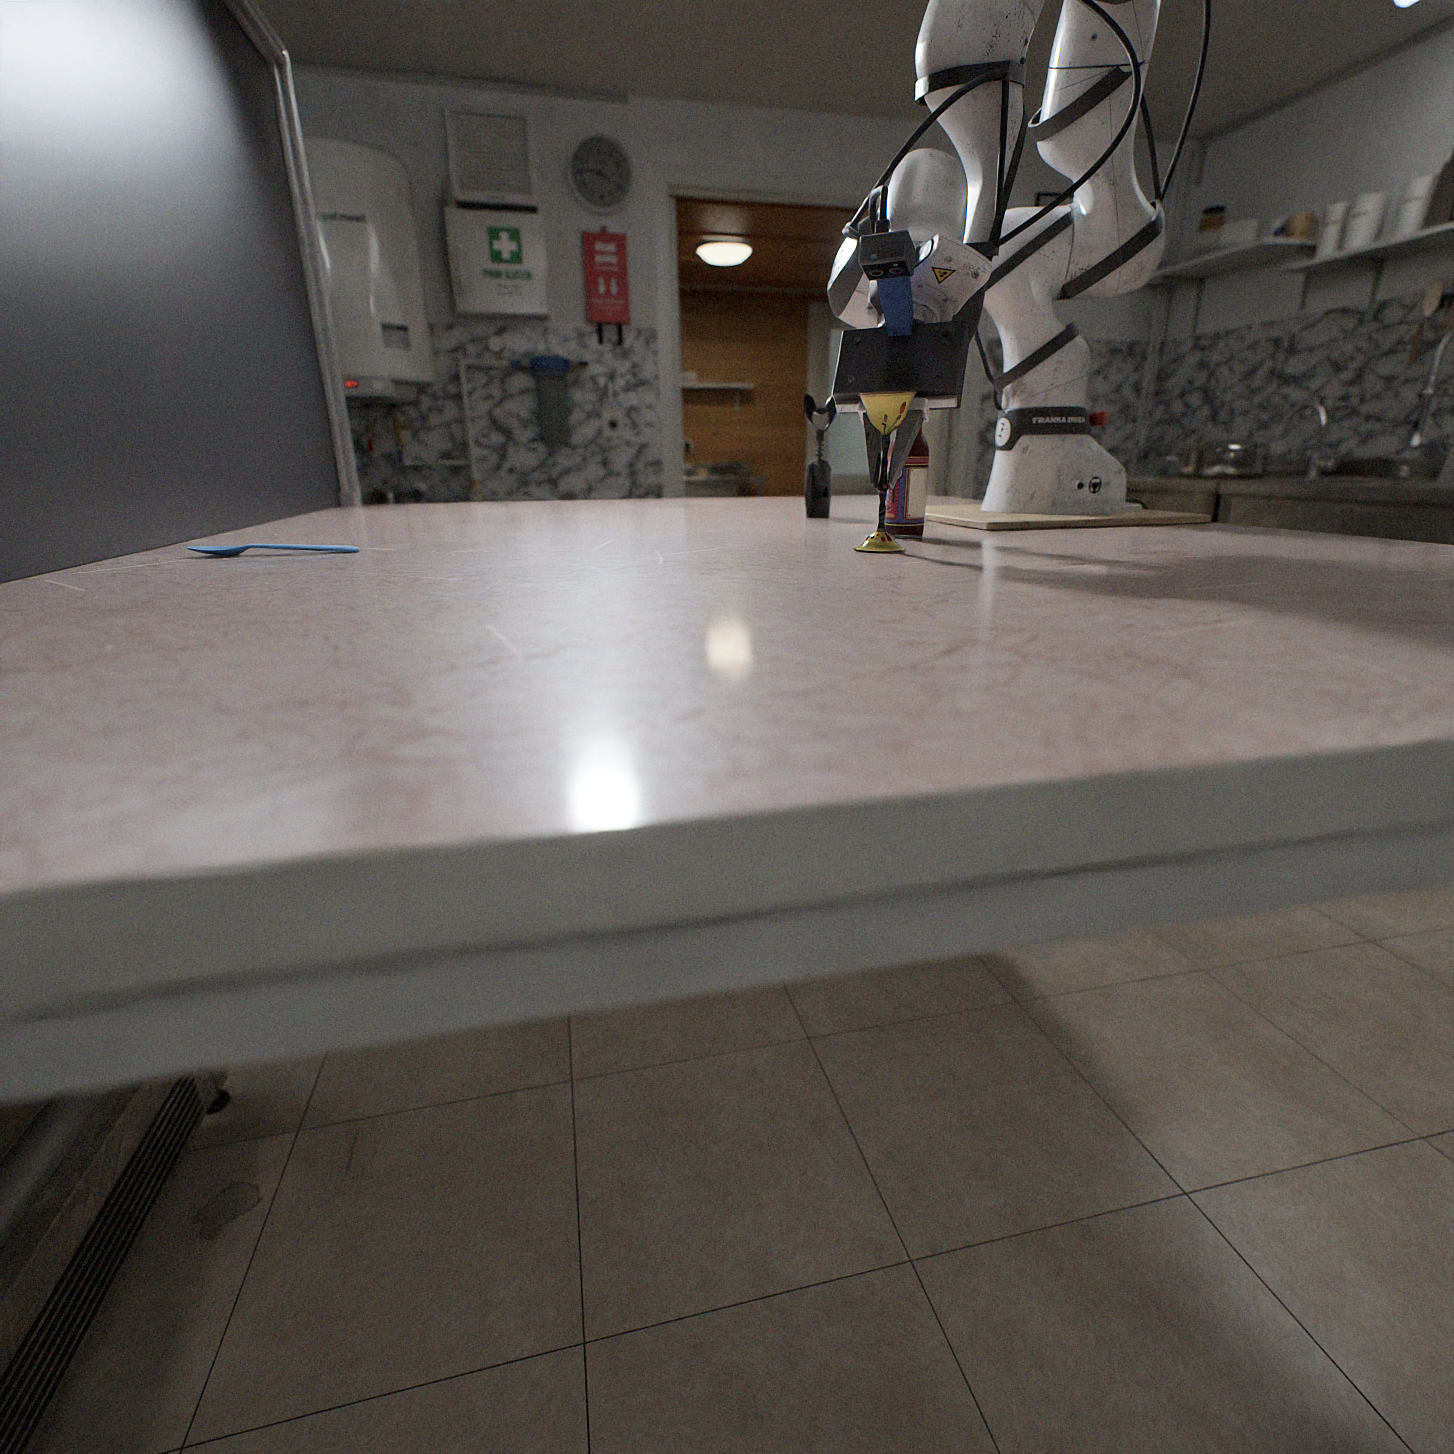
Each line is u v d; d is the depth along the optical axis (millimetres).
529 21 2509
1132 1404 871
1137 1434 845
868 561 711
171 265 950
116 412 801
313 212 1476
